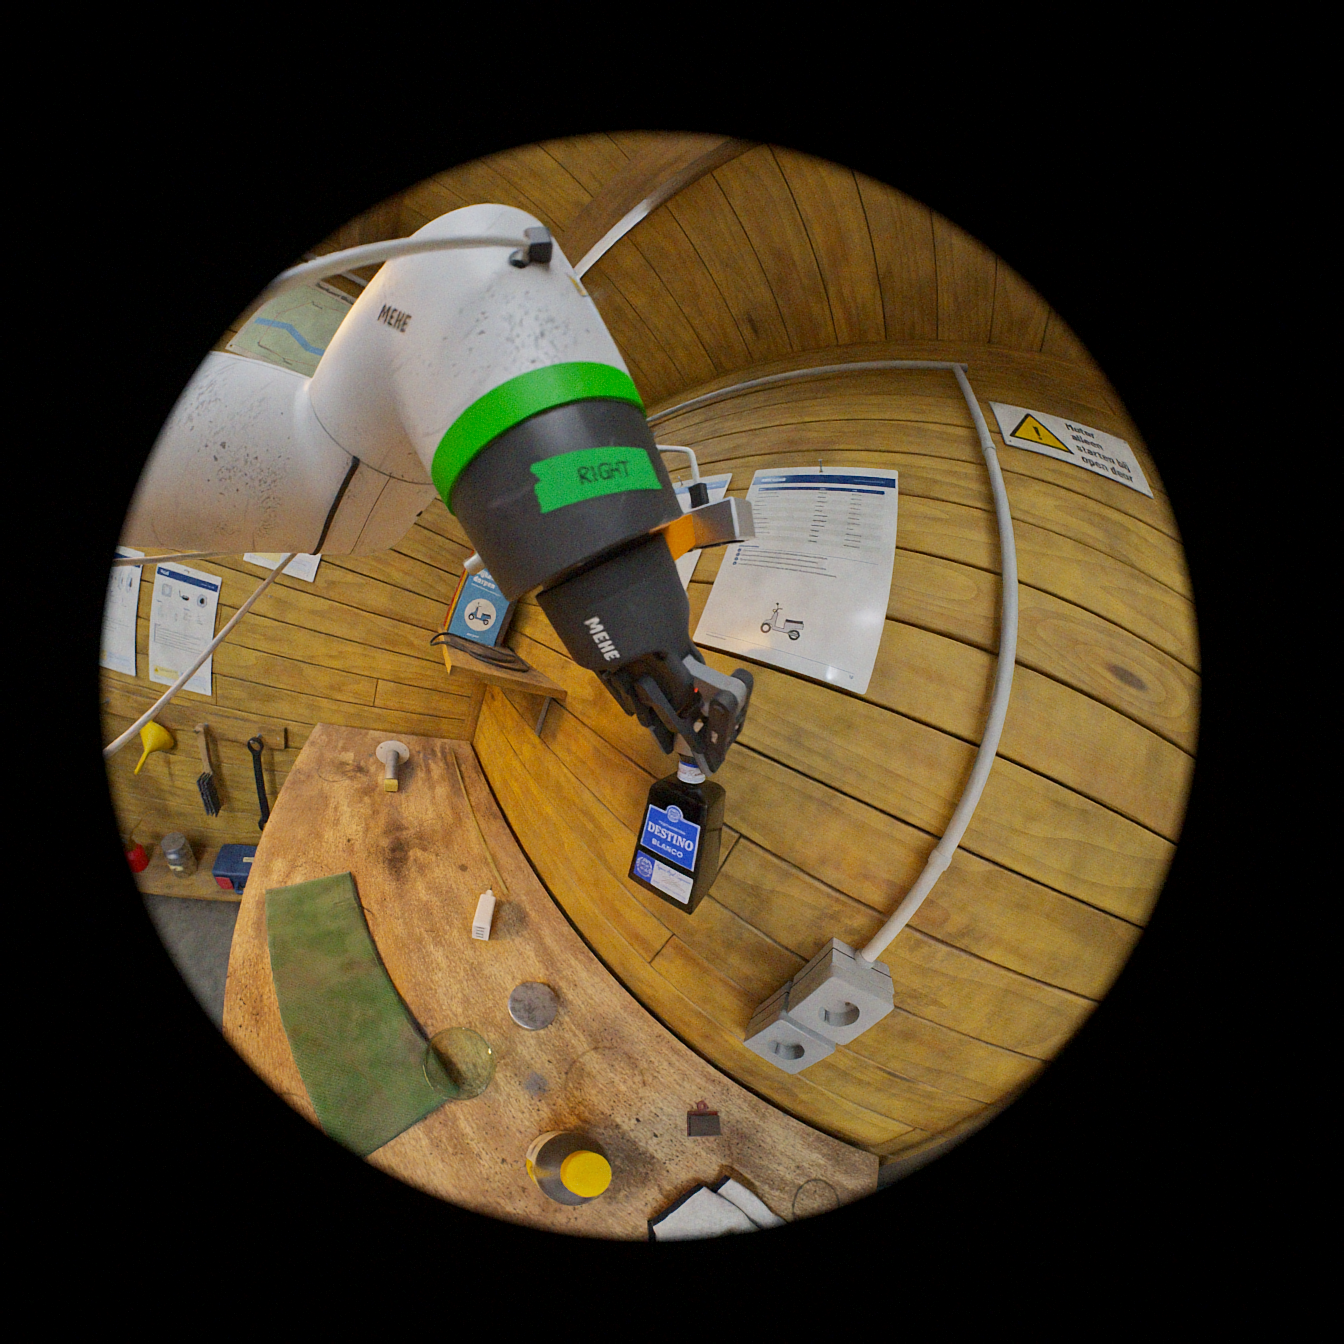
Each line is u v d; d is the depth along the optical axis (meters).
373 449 0.050
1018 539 0.093
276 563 0.216
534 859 0.467
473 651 0.424
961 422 0.111
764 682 0.269
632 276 0.189
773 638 0.264
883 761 0.180
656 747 0.340
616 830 0.350
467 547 0.613
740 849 0.243
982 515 0.120
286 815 0.168
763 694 0.267
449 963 0.181
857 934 0.143
